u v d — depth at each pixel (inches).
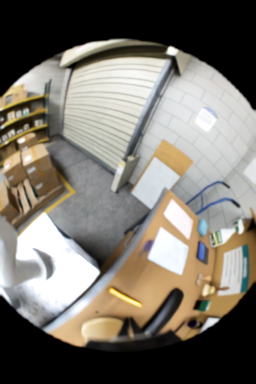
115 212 53.40
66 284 8.69
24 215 28.42
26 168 22.08
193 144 31.94
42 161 27.40
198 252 12.76
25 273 3.58
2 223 2.72
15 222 23.54
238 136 12.37
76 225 41.87
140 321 4.24
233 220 14.73
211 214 28.05
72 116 58.47
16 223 24.21
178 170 43.14
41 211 37.99
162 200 18.59
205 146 28.31
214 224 23.16
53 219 38.76
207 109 16.47
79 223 43.02
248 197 10.63
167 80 16.40
